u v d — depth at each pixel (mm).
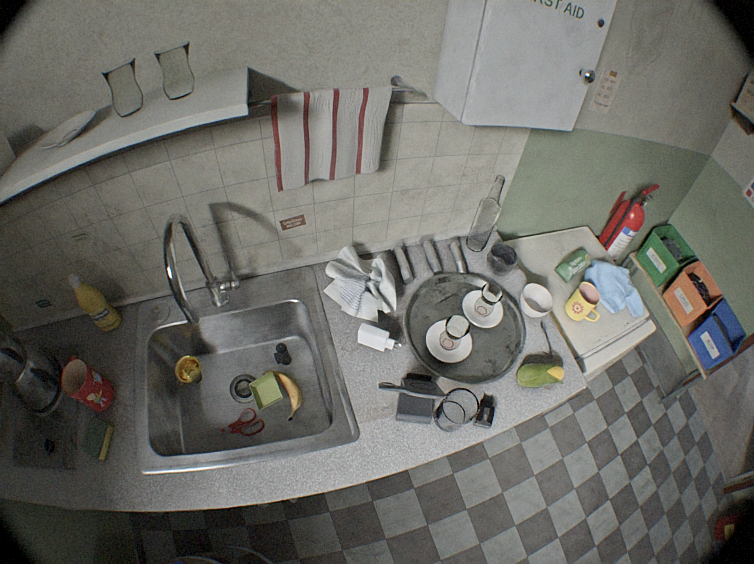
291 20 442
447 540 1167
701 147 1078
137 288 799
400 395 709
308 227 849
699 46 560
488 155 822
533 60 474
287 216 798
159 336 788
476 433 673
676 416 1479
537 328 849
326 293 865
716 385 1590
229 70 476
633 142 929
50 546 454
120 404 629
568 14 394
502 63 473
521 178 942
